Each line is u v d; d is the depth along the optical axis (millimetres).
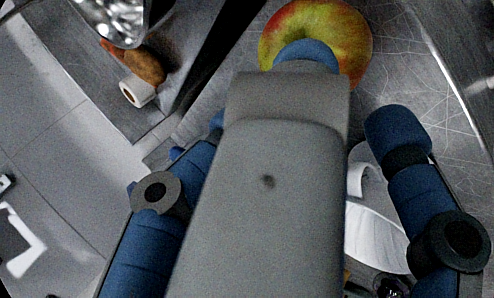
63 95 582
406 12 140
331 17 130
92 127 602
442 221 71
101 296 68
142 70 439
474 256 62
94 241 558
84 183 572
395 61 166
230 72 299
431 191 79
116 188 604
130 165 629
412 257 79
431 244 68
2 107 508
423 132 95
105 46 516
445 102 160
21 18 551
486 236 65
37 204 515
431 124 178
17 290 450
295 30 141
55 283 499
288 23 141
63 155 560
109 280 71
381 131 104
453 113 161
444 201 76
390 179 93
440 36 151
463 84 155
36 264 488
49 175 538
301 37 144
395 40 156
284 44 148
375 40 165
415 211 79
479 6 538
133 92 546
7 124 509
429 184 80
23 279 465
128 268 72
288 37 145
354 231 236
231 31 850
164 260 79
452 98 155
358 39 131
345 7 133
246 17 892
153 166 635
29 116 537
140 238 79
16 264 465
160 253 79
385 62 171
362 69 143
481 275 59
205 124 456
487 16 538
